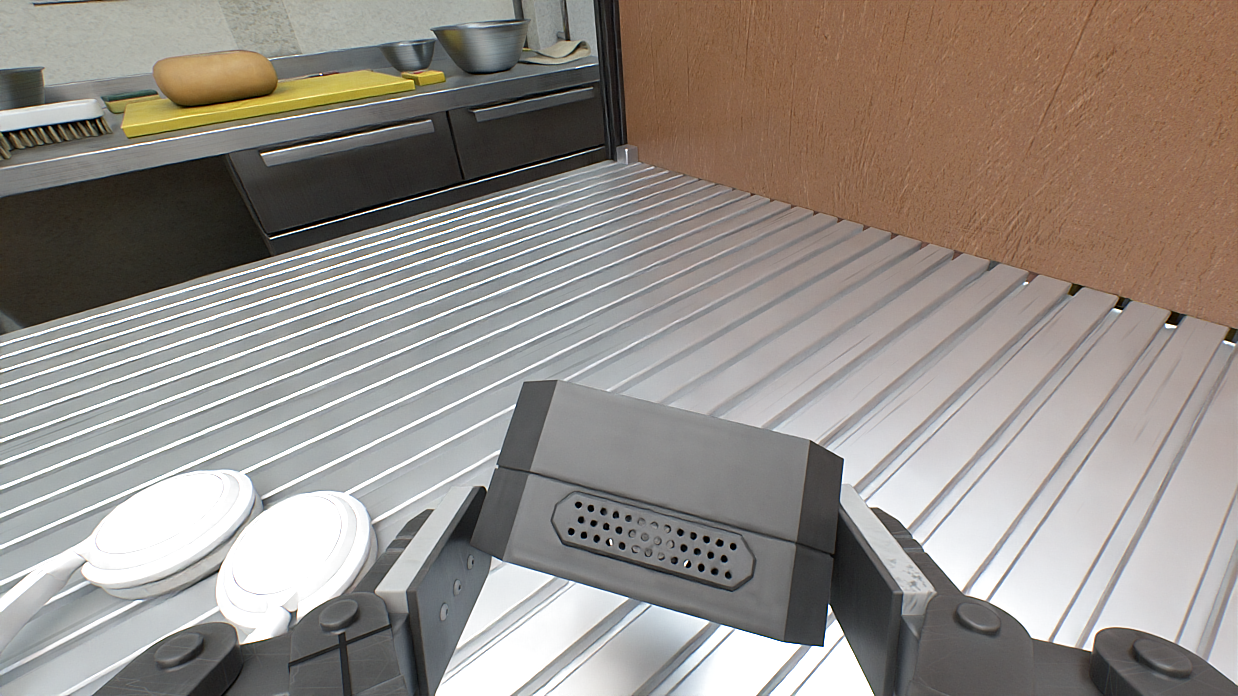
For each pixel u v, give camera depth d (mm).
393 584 83
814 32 595
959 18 484
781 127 678
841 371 415
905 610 79
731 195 758
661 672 243
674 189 810
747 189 764
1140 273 454
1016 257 525
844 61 581
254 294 608
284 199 1009
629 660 247
